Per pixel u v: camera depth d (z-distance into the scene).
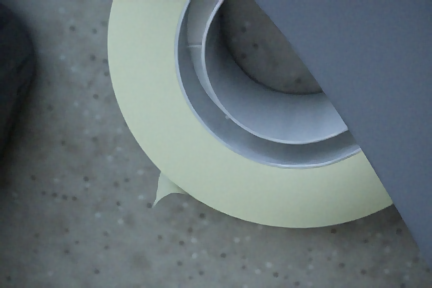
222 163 0.162
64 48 0.178
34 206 0.191
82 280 0.196
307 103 0.172
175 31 0.154
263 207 0.164
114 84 0.158
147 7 0.153
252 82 0.174
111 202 0.189
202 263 0.192
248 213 0.165
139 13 0.153
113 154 0.185
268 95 0.173
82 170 0.187
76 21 0.176
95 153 0.185
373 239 0.186
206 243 0.190
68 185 0.189
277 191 0.162
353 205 0.162
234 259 0.191
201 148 0.161
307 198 0.162
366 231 0.185
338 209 0.163
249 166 0.161
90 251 0.194
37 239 0.194
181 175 0.163
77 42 0.177
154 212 0.189
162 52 0.155
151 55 0.156
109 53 0.156
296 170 0.161
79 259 0.195
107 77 0.179
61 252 0.194
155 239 0.191
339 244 0.187
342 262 0.189
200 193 0.164
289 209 0.163
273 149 0.165
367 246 0.187
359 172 0.160
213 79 0.159
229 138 0.162
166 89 0.158
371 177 0.160
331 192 0.161
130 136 0.183
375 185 0.160
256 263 0.191
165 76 0.157
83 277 0.196
